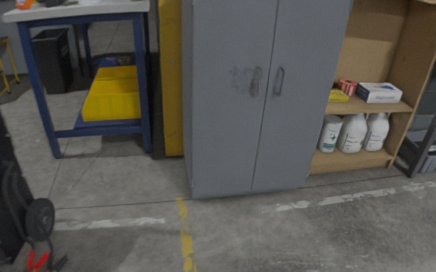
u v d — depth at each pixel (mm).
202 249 1267
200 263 1208
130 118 1785
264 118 1245
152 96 2499
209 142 1272
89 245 1253
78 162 1734
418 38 1410
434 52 1317
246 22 996
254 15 985
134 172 1679
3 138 994
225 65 1080
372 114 1688
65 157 1770
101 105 1707
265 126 1270
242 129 1260
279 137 1317
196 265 1199
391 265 1183
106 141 1927
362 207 1486
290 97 1204
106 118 1762
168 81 1522
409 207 1481
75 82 2737
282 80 1111
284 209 1474
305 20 1020
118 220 1383
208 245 1286
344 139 1692
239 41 1034
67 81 2577
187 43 1158
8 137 1024
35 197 1474
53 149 1705
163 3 1291
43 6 1309
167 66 1474
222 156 1328
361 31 1504
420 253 1226
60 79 2444
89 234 1303
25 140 1909
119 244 1269
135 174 1665
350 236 1328
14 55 2633
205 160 1326
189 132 1318
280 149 1359
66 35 2499
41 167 1680
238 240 1312
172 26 1361
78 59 2764
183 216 1422
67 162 1730
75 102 2387
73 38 2660
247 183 1453
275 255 1246
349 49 1559
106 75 2073
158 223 1380
